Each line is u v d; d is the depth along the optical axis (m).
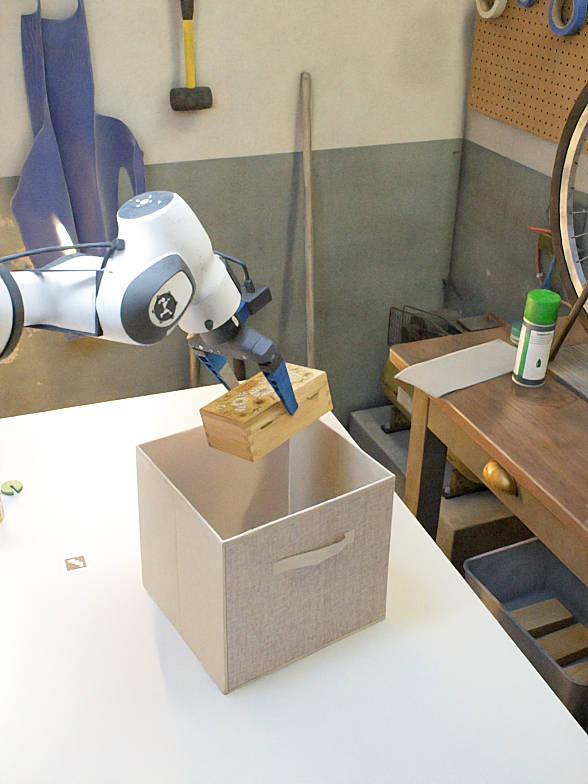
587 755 1.204
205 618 1.273
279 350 2.878
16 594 1.453
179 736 1.219
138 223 1.037
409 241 2.877
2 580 1.482
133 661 1.334
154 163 2.460
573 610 2.271
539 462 1.623
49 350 2.587
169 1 2.287
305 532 1.236
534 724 1.247
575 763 1.193
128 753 1.193
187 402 1.998
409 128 2.700
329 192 2.694
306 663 1.337
